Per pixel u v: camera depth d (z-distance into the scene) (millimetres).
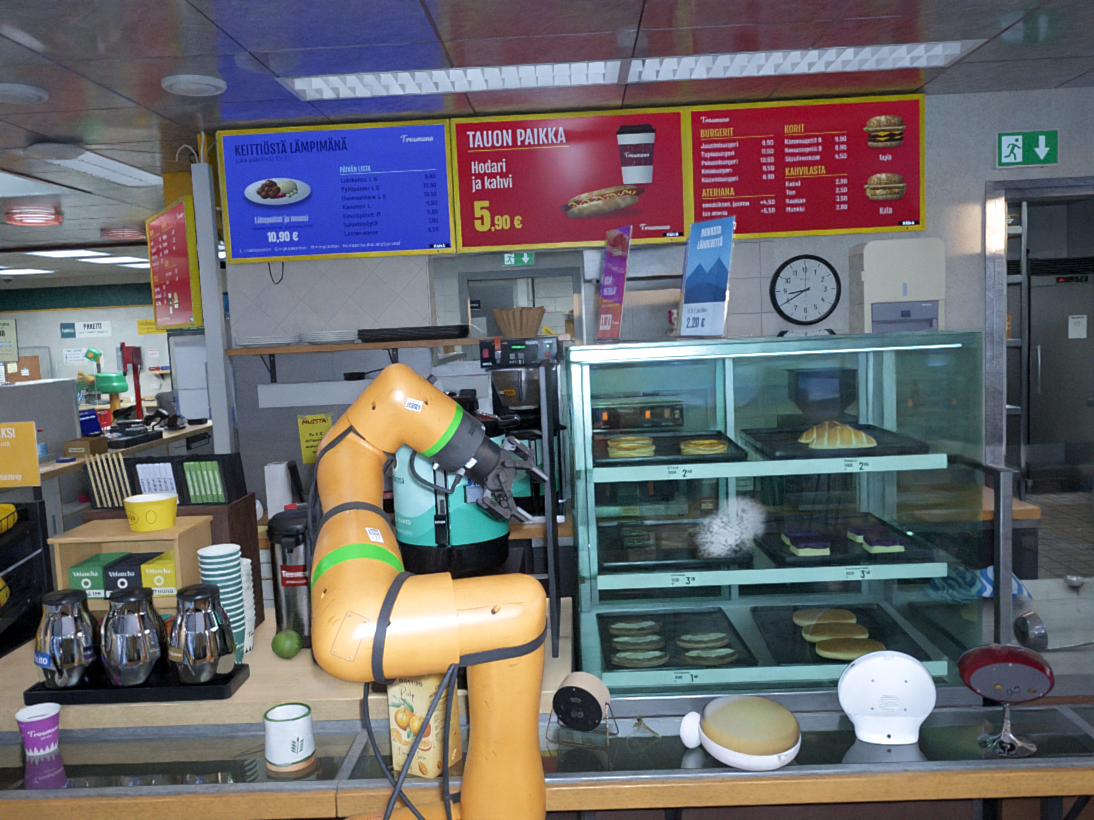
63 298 11981
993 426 4042
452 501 2000
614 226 3929
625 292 8687
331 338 3824
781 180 3892
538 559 3573
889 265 3775
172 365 4362
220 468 2322
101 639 1841
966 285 3996
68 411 6300
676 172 3900
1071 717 1777
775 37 2998
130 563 2083
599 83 3511
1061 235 8534
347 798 1623
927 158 3947
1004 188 3939
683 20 2783
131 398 11915
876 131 3862
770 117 3868
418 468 2004
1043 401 7904
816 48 3142
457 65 3151
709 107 3865
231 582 2039
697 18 2771
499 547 2074
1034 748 1656
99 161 4572
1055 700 1840
